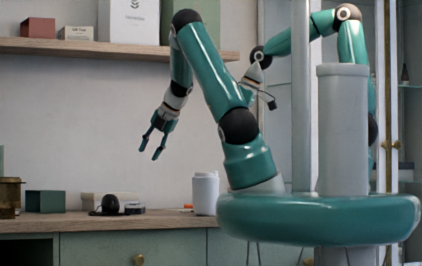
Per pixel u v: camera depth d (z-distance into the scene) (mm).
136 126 3419
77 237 2666
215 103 2527
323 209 2259
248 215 2342
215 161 3576
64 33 3125
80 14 3323
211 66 2561
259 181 2494
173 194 3485
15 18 3204
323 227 2258
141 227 2743
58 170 3267
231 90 2528
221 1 3608
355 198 2298
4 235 2560
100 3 3269
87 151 3323
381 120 3501
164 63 3481
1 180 2637
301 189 2597
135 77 3422
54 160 3261
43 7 3255
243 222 2358
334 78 2378
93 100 3339
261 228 2320
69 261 2652
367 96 2424
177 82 2859
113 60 3381
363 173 2401
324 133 2390
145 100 3439
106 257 2708
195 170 3533
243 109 2523
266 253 2975
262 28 3633
